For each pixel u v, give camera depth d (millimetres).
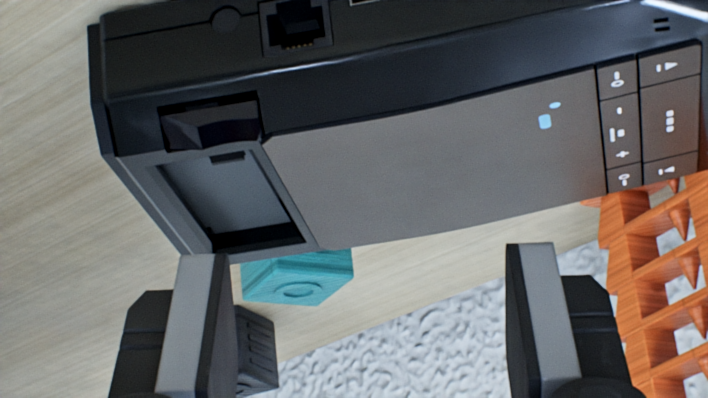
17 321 439
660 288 384
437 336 495
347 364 517
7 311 431
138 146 284
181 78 283
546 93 281
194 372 209
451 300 494
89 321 445
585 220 413
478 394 479
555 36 276
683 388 375
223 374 226
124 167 290
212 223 328
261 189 315
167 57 285
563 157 307
